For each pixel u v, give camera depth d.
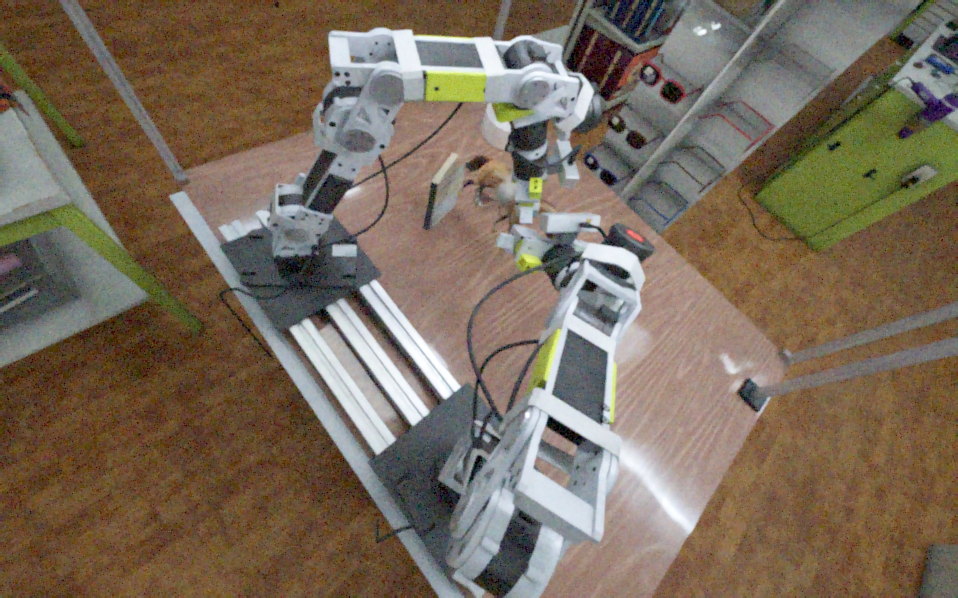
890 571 1.681
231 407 1.382
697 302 1.023
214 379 1.411
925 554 1.759
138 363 1.378
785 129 3.339
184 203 0.814
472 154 1.084
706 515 1.605
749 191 2.775
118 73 0.625
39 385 1.281
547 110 0.509
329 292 0.746
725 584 1.497
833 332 2.298
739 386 0.928
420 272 0.867
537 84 0.466
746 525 1.626
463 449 0.495
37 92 1.487
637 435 0.808
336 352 0.742
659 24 2.316
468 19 2.961
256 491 1.286
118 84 0.636
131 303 1.198
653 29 2.346
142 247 1.572
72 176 1.343
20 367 1.292
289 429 1.393
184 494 1.238
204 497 1.247
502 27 1.137
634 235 0.470
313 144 0.966
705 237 2.426
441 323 0.821
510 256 0.948
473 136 1.120
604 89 2.567
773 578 1.550
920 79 2.073
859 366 0.706
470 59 0.455
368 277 0.780
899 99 1.994
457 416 0.694
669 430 0.830
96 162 1.697
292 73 2.241
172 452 1.282
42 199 0.780
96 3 2.135
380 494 0.652
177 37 2.159
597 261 0.481
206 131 1.911
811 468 1.828
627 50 2.348
